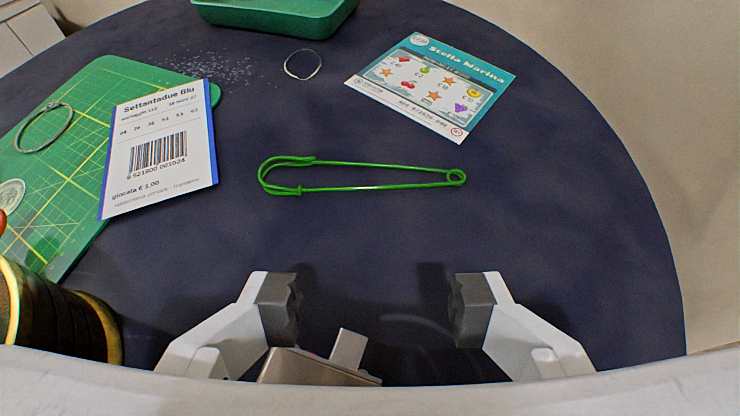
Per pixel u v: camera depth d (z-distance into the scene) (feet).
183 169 0.646
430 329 0.503
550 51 1.154
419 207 0.621
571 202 0.633
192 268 0.548
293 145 0.698
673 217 1.355
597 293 0.532
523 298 0.529
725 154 1.014
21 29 2.057
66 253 0.543
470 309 0.292
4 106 0.796
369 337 0.496
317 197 0.629
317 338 0.493
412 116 0.747
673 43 0.883
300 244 0.577
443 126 0.731
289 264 0.557
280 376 0.377
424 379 0.464
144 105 0.752
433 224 0.602
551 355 0.229
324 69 0.840
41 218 0.582
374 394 0.184
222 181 0.646
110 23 1.029
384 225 0.599
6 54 2.037
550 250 0.576
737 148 0.972
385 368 0.472
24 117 0.766
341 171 0.663
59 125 0.731
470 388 0.186
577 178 0.666
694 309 1.683
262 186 0.634
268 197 0.628
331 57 0.870
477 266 0.559
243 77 0.824
